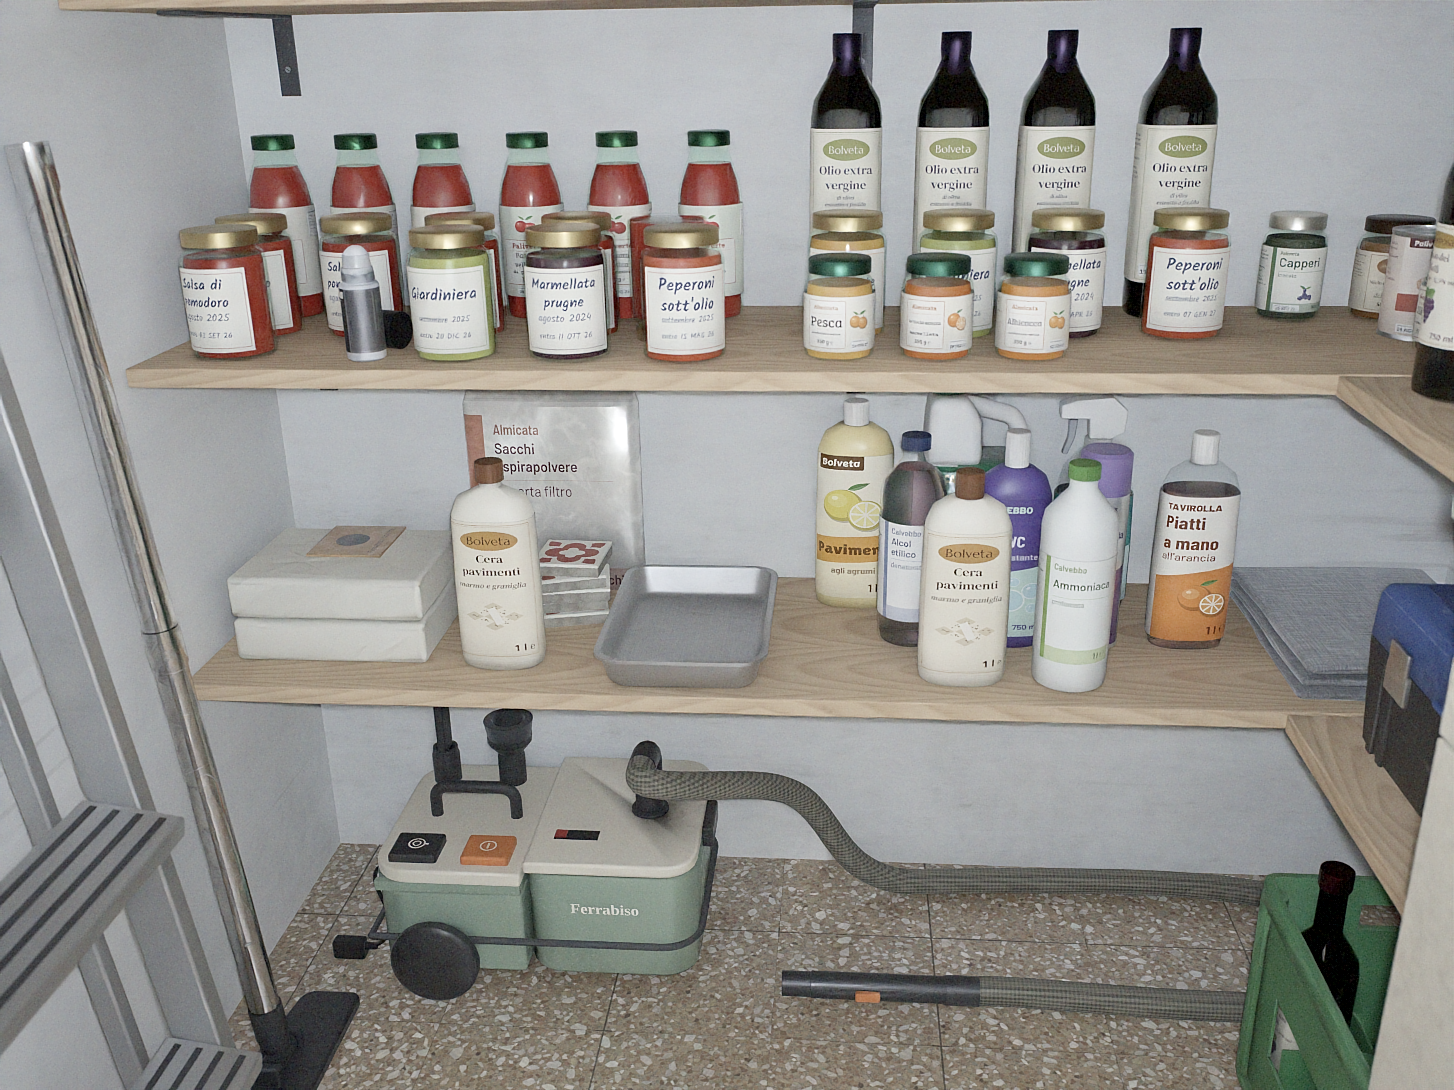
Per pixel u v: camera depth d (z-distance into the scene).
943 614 1.412
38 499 1.024
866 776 1.847
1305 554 1.679
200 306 1.347
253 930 1.433
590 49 1.532
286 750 1.762
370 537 1.606
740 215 1.506
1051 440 1.653
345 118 1.583
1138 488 1.666
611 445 1.637
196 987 1.179
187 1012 1.190
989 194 1.554
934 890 1.804
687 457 1.700
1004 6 1.480
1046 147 1.435
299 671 1.504
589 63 1.538
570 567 1.584
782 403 1.665
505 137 1.576
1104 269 1.394
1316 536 1.670
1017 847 1.868
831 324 1.312
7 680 1.064
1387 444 1.621
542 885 1.595
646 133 1.561
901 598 1.508
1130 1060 1.520
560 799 1.713
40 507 1.025
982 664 1.428
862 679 1.464
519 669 1.499
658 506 1.728
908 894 1.821
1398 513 1.651
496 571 1.451
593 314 1.330
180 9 1.269
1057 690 1.429
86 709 1.084
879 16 1.494
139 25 1.370
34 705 1.209
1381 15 1.452
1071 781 1.823
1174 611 1.497
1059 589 1.384
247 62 1.569
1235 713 1.384
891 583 1.509
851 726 1.820
